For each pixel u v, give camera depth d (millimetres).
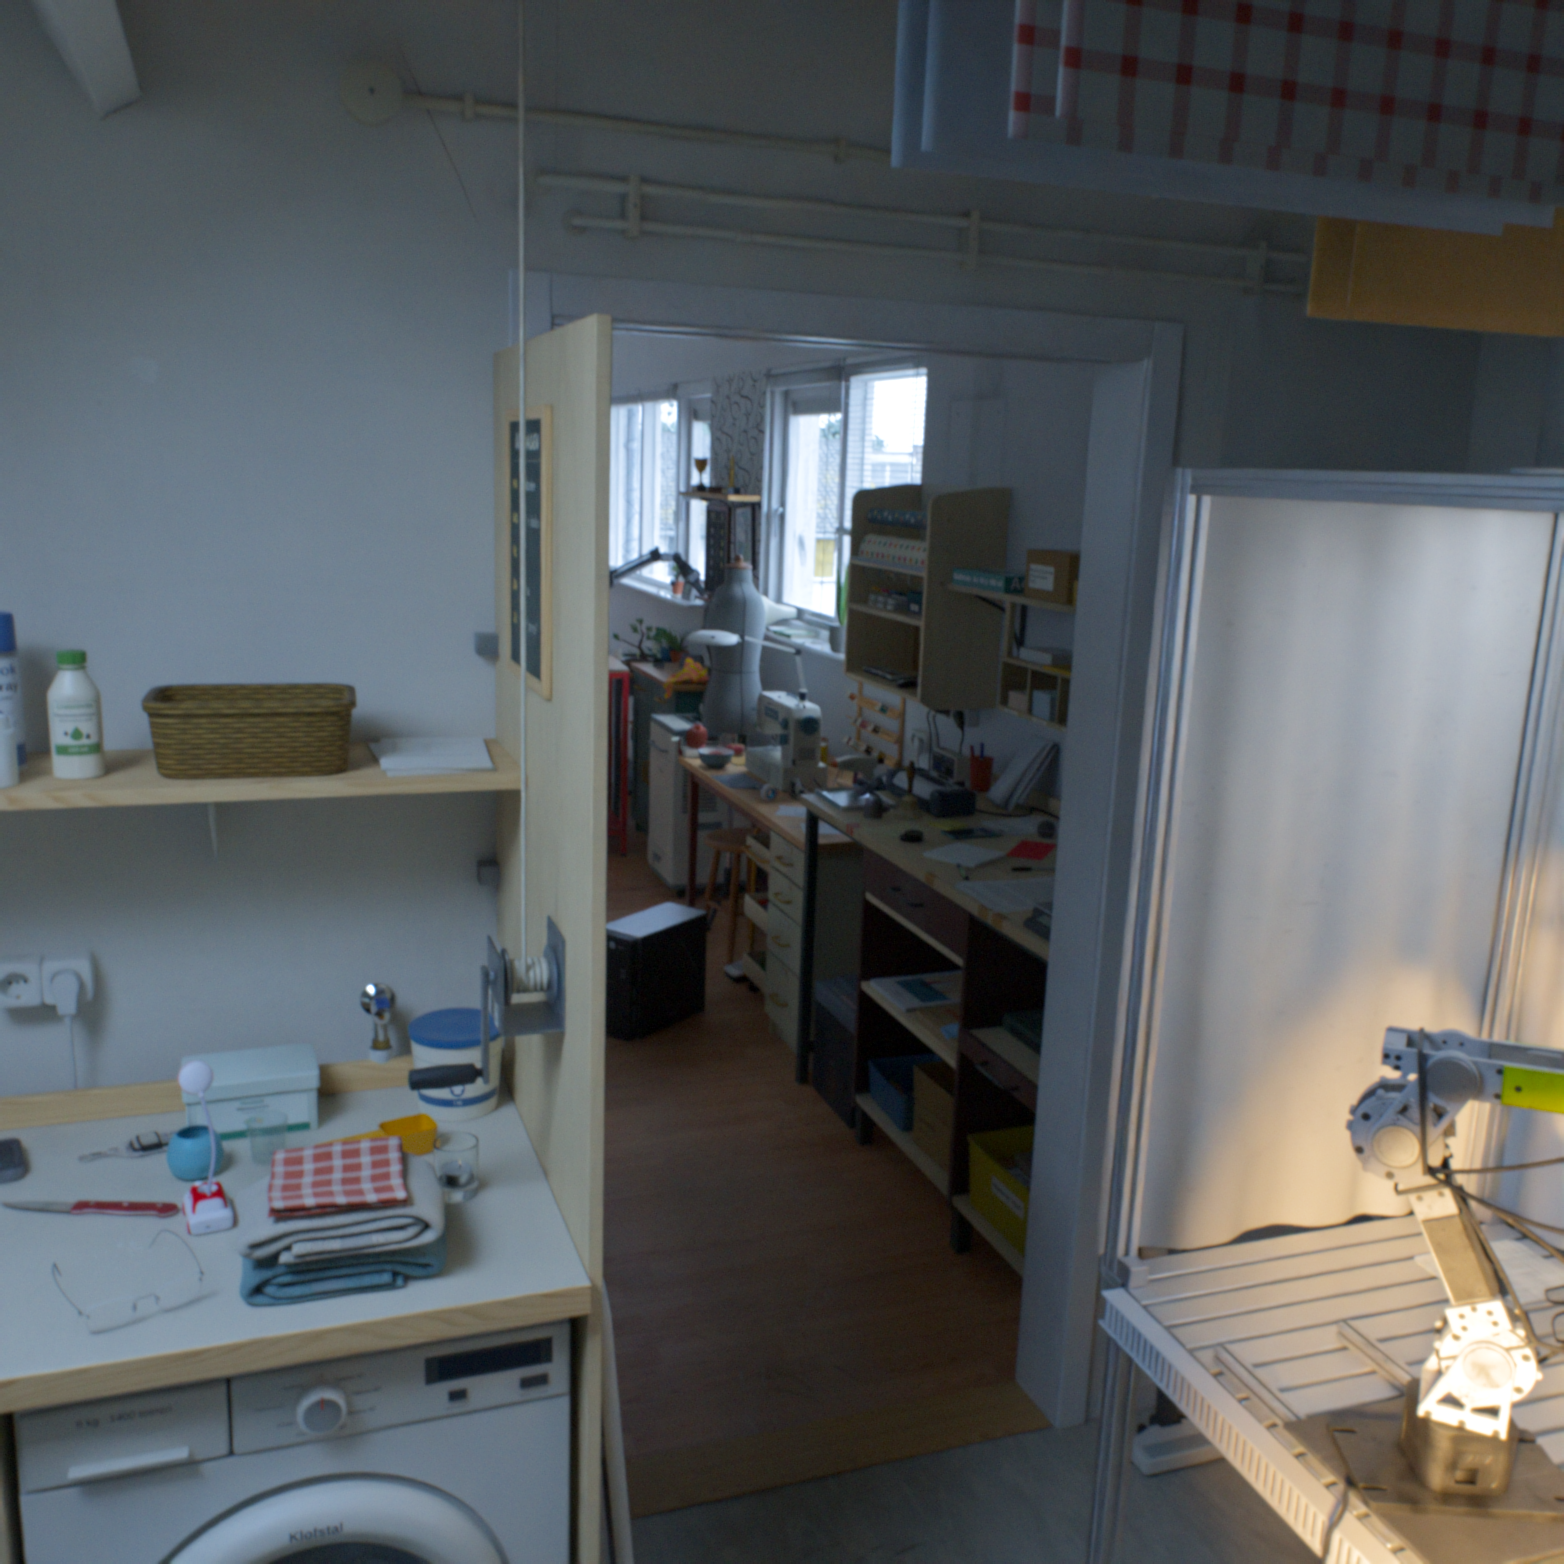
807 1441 2784
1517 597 1856
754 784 5088
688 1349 3065
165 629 1993
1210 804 1768
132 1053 2099
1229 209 2418
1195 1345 1685
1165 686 1670
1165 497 1660
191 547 1982
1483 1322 1364
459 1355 1688
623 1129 4064
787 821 4576
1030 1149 3453
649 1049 4625
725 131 2094
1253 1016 1855
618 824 6867
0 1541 1548
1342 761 1828
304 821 2113
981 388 4441
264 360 1964
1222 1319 1738
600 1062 1647
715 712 5712
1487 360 2643
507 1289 1661
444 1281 1672
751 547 6513
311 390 1992
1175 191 1134
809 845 4237
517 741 2001
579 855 1648
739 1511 2595
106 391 1907
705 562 7170
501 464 2031
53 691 1784
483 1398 1711
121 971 2070
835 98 2153
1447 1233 1366
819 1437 2797
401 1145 1755
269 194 1923
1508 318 1361
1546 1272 1866
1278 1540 2572
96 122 1839
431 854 2188
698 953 4882
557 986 1781
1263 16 775
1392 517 1763
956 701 4382
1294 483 1457
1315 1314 1756
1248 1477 1527
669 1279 3325
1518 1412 1582
